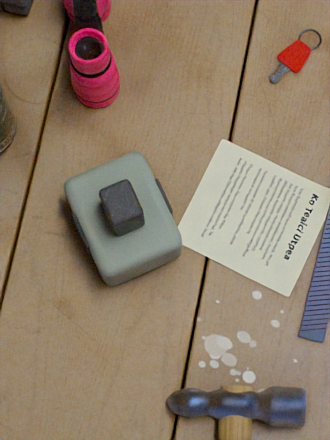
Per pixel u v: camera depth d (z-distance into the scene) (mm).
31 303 811
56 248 822
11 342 803
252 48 867
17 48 863
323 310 809
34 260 820
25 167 838
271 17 875
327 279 814
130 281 817
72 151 842
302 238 828
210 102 855
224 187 837
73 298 813
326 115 854
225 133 849
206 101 855
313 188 838
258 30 871
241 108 854
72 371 799
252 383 800
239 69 863
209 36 869
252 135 849
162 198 786
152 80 859
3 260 819
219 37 869
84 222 778
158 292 815
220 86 859
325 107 856
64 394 795
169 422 791
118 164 788
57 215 829
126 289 815
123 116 850
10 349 802
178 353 804
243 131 849
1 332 805
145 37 868
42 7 872
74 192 783
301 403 766
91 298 813
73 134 846
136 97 855
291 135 849
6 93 853
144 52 864
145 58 863
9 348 802
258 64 864
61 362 800
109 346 804
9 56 861
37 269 818
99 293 814
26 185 835
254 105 855
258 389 799
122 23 870
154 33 869
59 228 826
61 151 842
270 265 821
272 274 820
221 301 815
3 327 806
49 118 849
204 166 841
